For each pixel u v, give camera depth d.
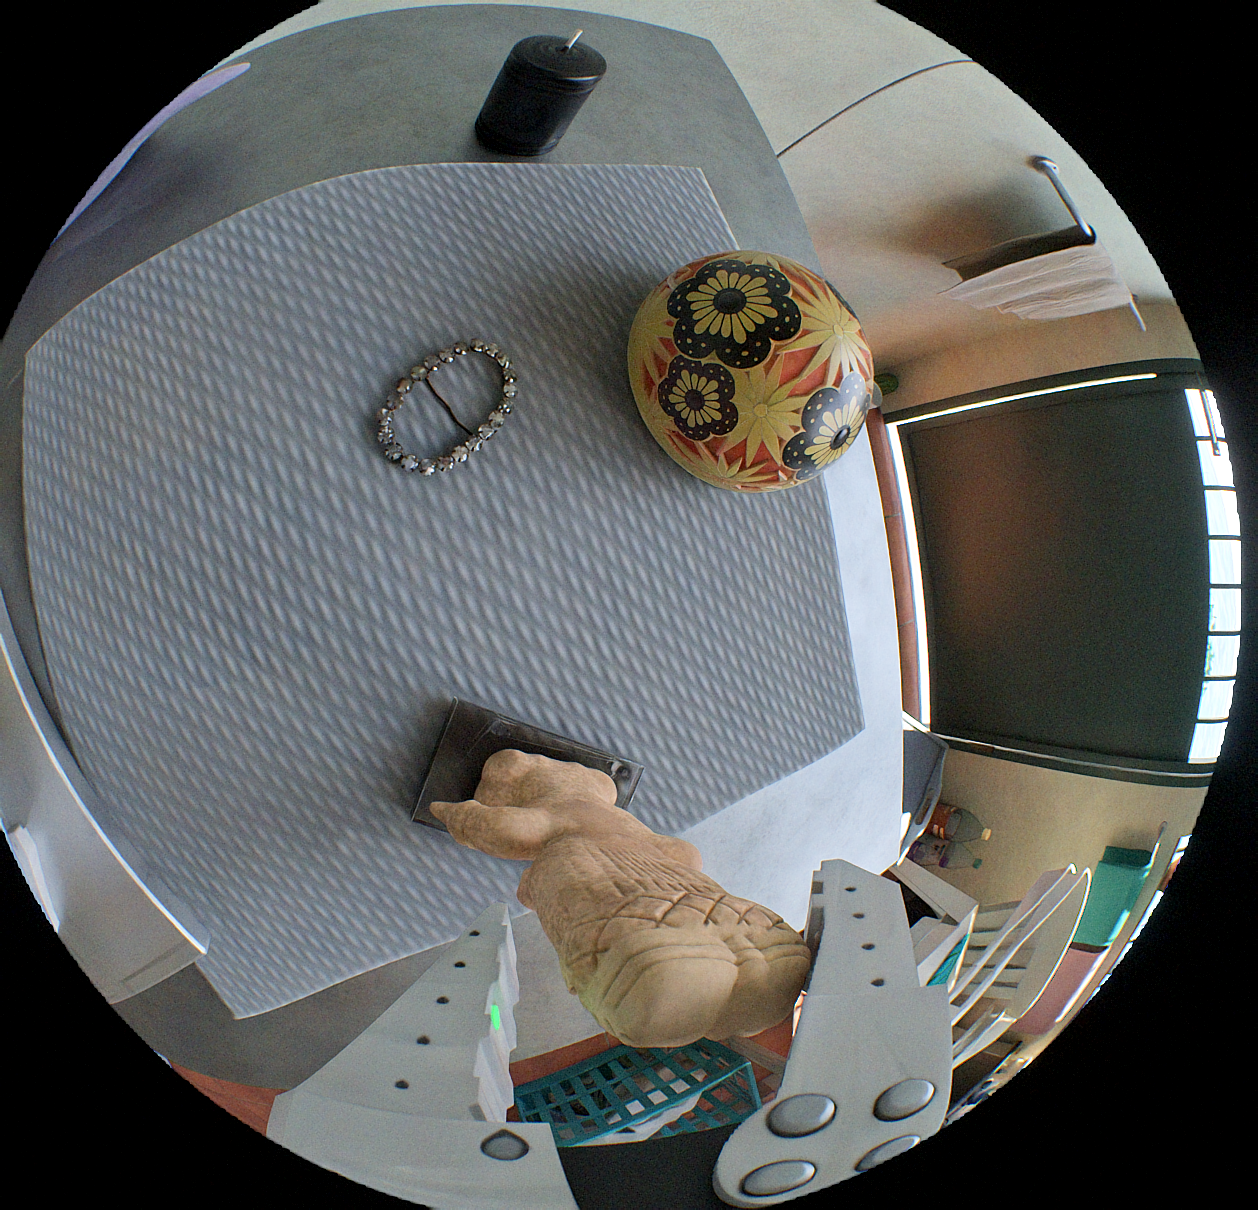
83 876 0.094
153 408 0.125
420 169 0.154
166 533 0.129
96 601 0.118
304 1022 0.138
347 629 0.153
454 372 0.164
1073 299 0.484
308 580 0.148
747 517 0.207
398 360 0.157
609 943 0.068
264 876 0.138
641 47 0.194
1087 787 0.908
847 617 0.231
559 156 0.177
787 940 0.073
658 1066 1.028
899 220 0.492
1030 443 1.001
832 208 0.478
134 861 0.111
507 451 0.171
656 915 0.072
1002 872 1.166
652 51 0.196
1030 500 1.039
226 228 0.128
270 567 0.143
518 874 0.172
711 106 0.209
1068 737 0.991
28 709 0.091
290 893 0.141
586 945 0.069
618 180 0.185
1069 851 0.936
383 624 0.157
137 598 0.125
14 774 0.082
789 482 0.177
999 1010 0.830
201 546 0.134
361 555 0.154
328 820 0.149
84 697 0.114
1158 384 0.576
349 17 0.127
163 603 0.129
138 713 0.124
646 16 0.190
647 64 0.195
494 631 0.170
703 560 0.199
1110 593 0.854
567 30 0.176
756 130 0.220
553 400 0.177
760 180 0.218
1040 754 1.080
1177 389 0.513
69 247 0.090
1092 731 0.916
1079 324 0.748
